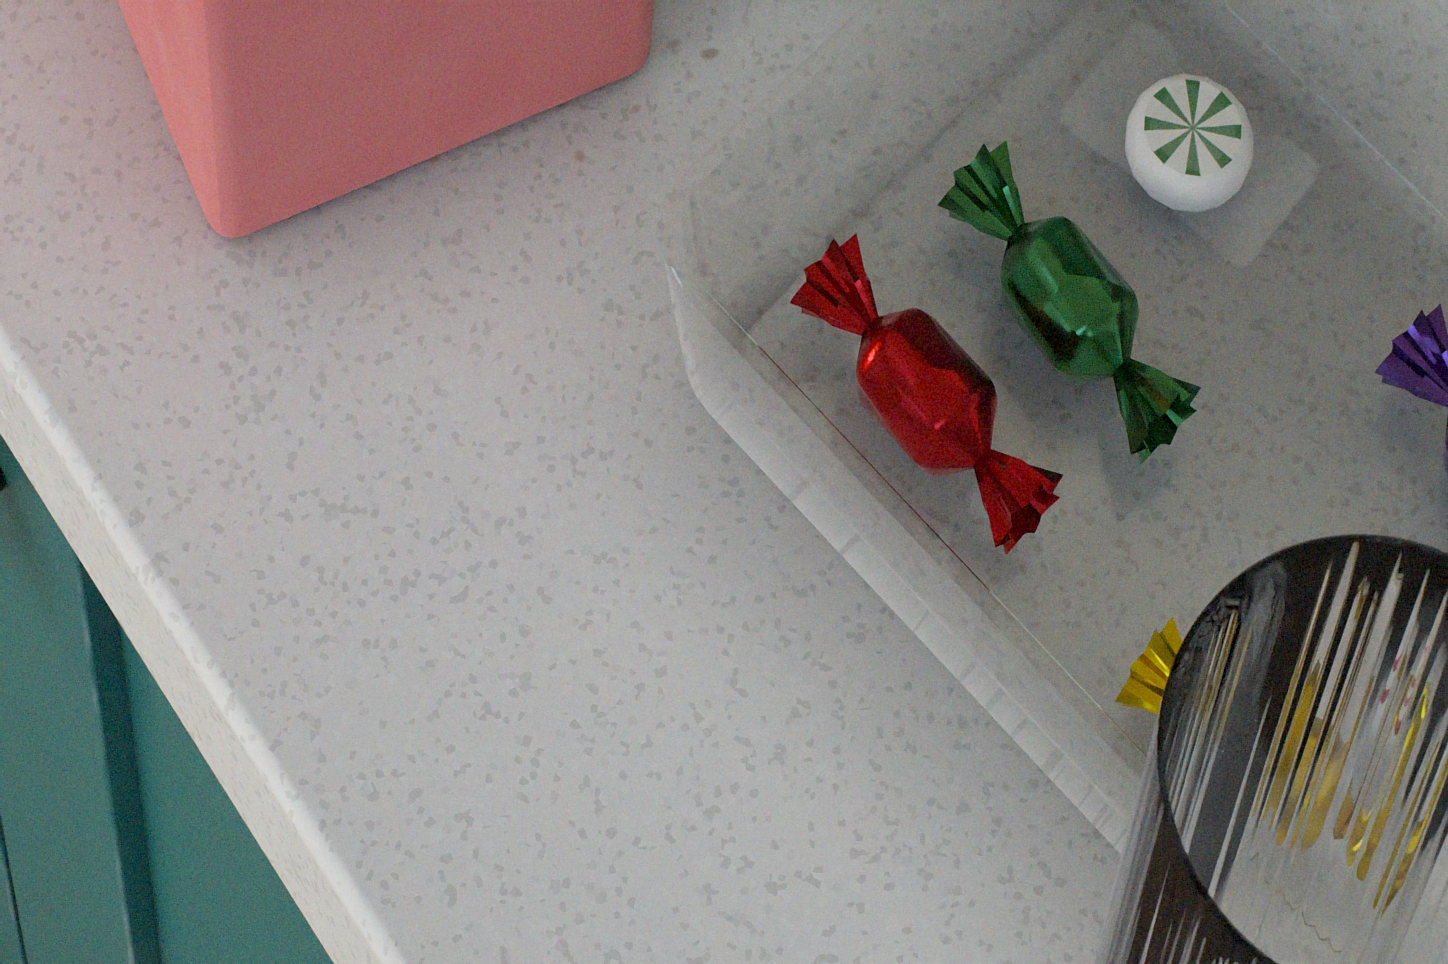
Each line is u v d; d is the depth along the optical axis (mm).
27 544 913
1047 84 695
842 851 633
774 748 640
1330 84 697
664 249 677
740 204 682
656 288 674
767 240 679
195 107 649
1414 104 696
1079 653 650
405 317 670
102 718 933
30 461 678
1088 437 666
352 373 665
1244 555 658
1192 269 681
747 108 690
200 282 671
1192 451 666
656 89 690
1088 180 687
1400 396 672
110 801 963
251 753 638
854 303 659
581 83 683
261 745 637
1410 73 699
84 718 944
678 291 674
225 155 653
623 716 641
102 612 901
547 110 688
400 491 656
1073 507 661
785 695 644
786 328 672
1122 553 658
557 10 664
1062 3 702
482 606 648
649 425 663
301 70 645
